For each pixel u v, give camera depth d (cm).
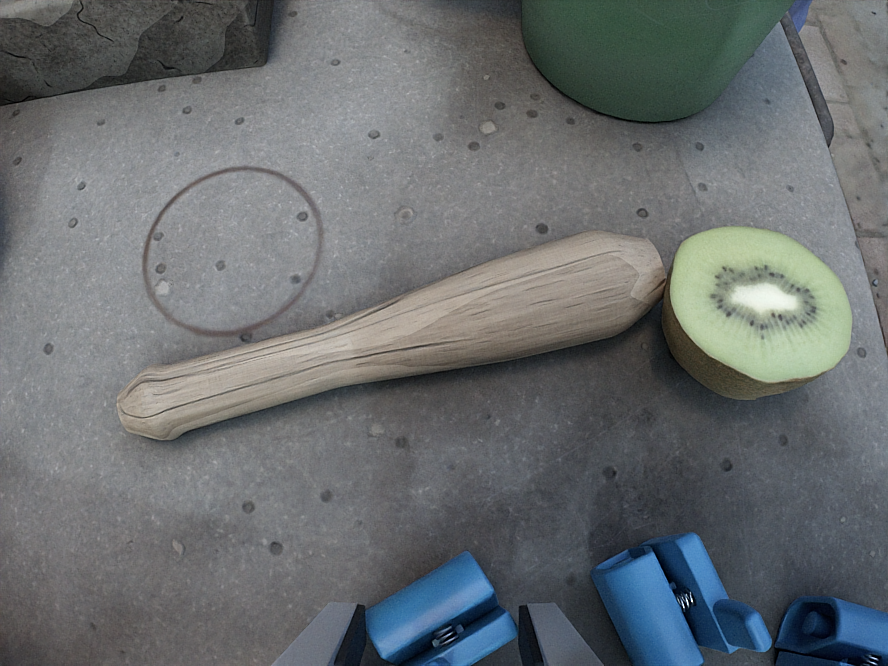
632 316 18.7
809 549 18.3
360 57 25.0
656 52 19.6
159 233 22.3
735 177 23.1
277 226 22.3
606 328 18.7
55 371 20.5
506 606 18.0
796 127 24.0
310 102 24.2
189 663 17.3
